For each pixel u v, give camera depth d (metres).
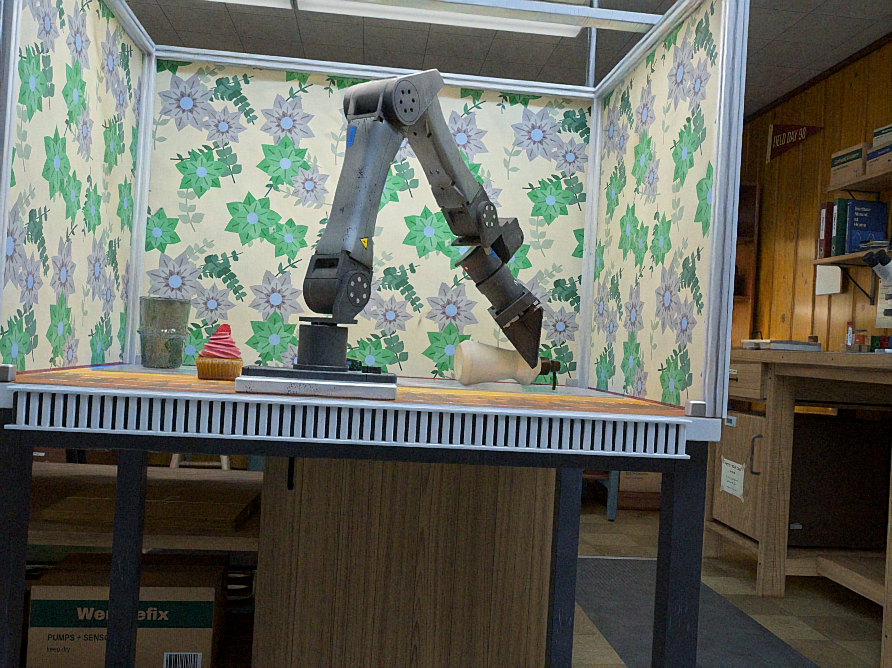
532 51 4.006
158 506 1.749
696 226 1.097
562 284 1.578
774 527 3.009
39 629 1.661
